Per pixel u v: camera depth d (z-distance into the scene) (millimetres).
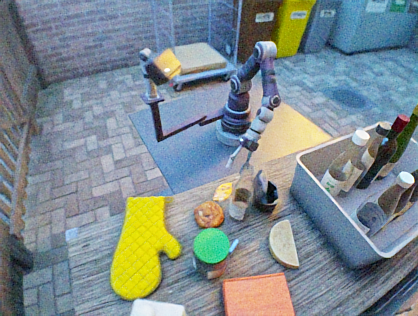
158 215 699
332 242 659
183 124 872
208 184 815
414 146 767
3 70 1685
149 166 1948
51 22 2393
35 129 2139
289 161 901
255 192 710
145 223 679
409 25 3764
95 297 557
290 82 2974
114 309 542
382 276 604
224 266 558
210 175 890
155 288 583
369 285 589
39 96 2636
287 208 758
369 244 513
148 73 599
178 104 1202
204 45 3104
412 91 3003
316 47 3576
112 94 2672
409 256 640
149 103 686
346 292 579
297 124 1117
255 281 547
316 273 616
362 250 549
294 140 1039
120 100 2593
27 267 1295
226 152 976
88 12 2499
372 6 3107
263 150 990
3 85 1687
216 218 703
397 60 3727
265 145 1011
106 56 2923
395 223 715
